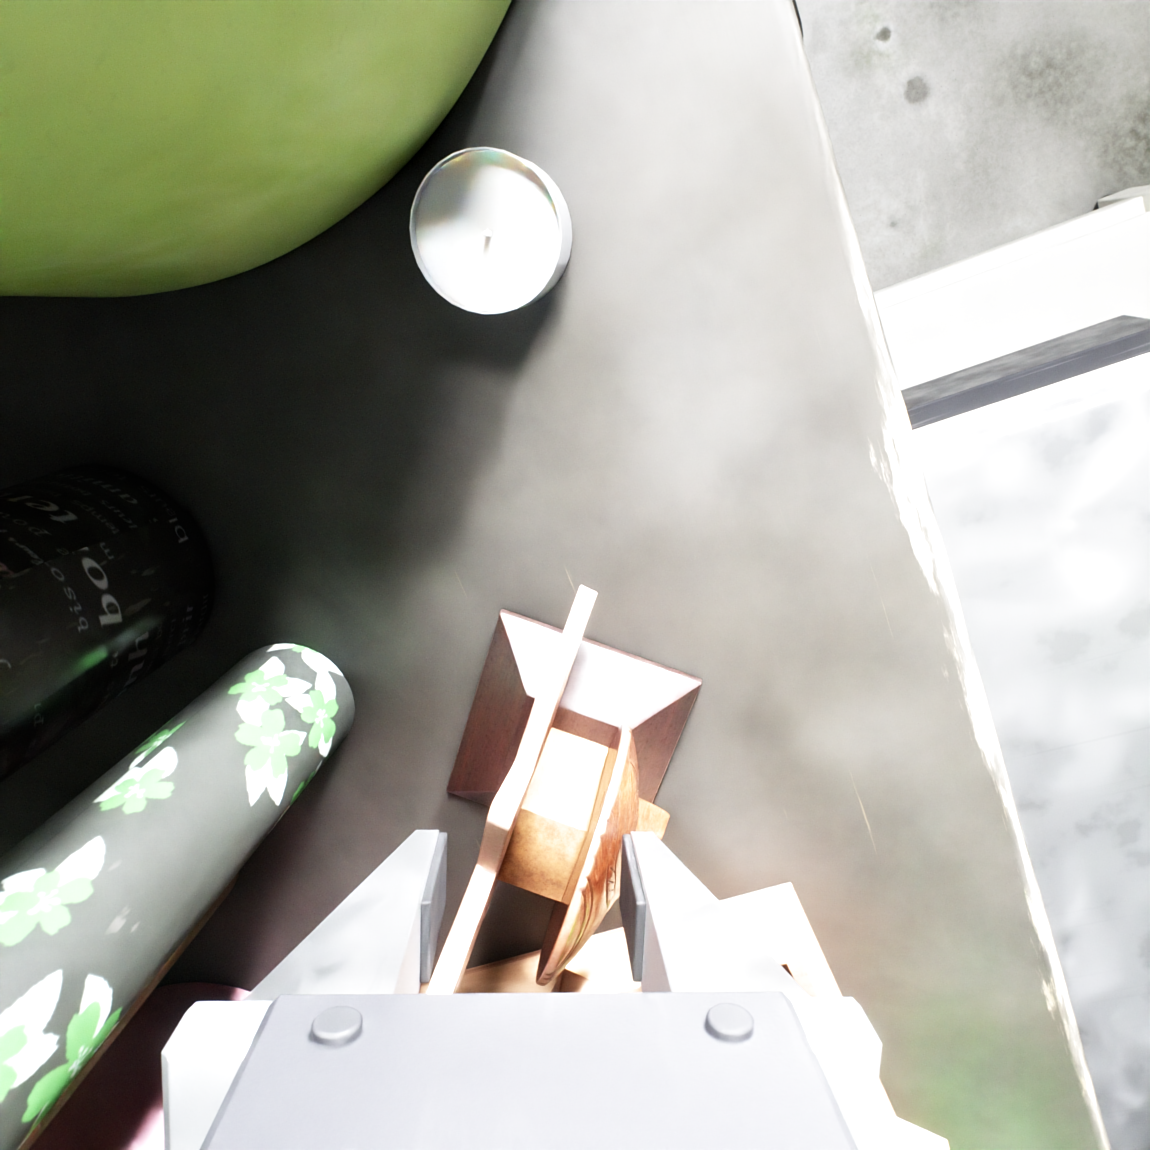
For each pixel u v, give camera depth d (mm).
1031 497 323
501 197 214
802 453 239
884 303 915
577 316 234
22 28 93
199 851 203
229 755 226
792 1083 103
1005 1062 302
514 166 211
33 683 203
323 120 162
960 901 282
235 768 224
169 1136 124
